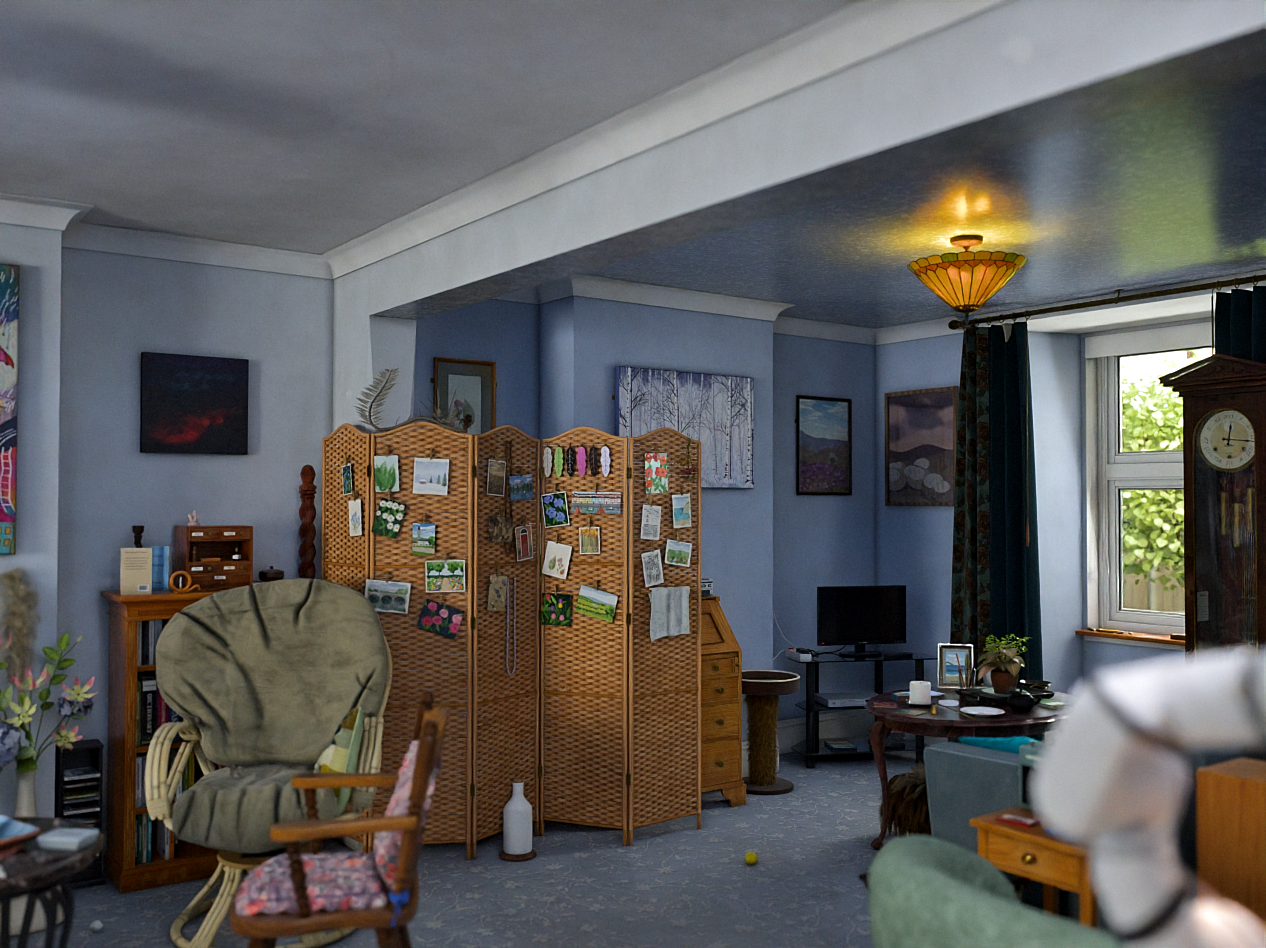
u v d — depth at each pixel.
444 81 2.991
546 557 5.087
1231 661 1.074
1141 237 4.727
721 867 4.639
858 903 4.225
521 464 5.026
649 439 5.040
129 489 4.669
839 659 6.421
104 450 4.616
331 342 5.184
